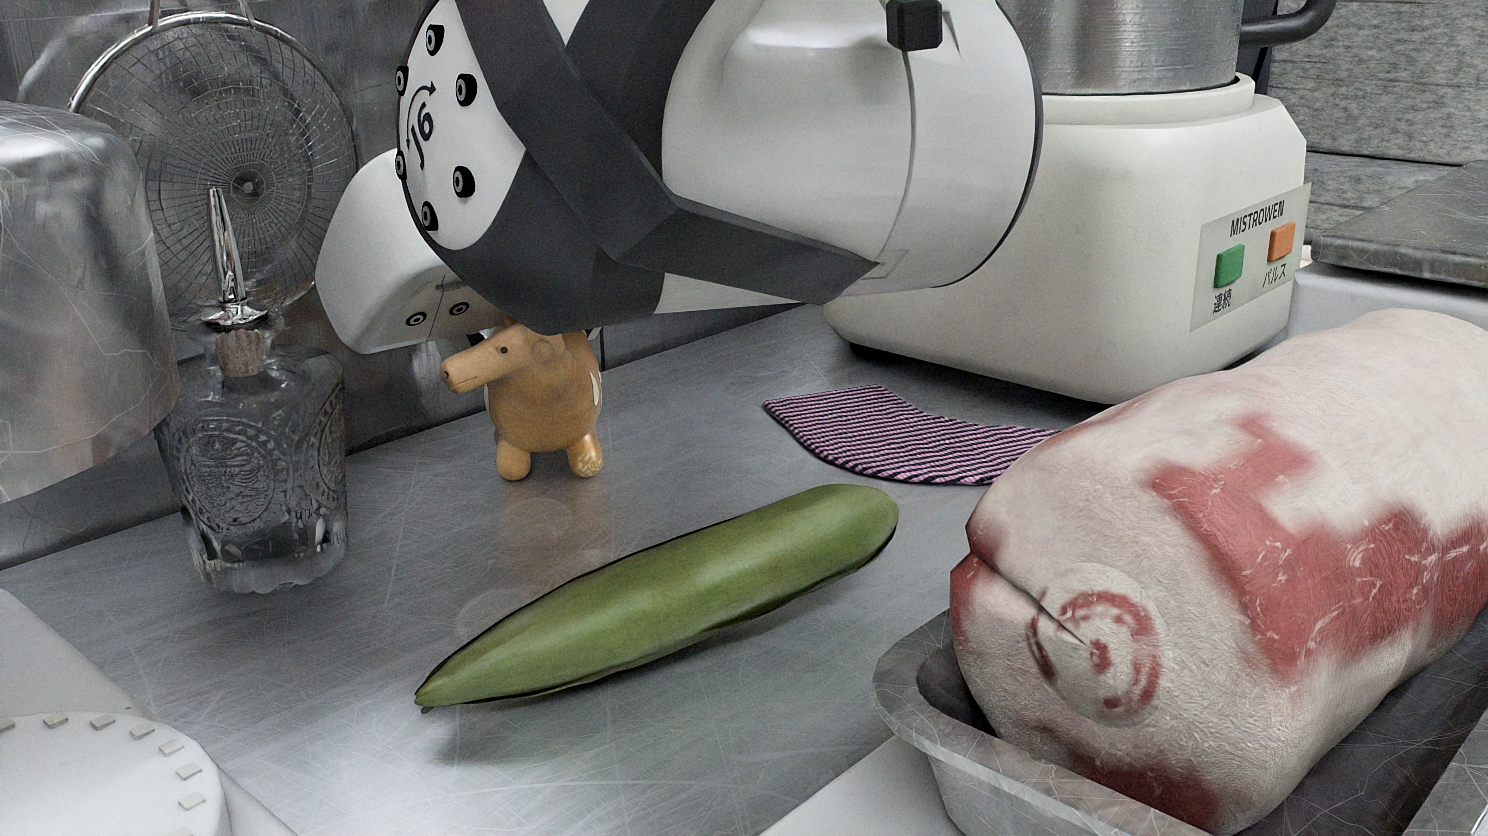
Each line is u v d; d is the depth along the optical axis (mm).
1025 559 294
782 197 321
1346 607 271
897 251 357
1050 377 615
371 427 604
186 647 434
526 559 490
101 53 480
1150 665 276
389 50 566
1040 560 291
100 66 456
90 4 473
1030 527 292
